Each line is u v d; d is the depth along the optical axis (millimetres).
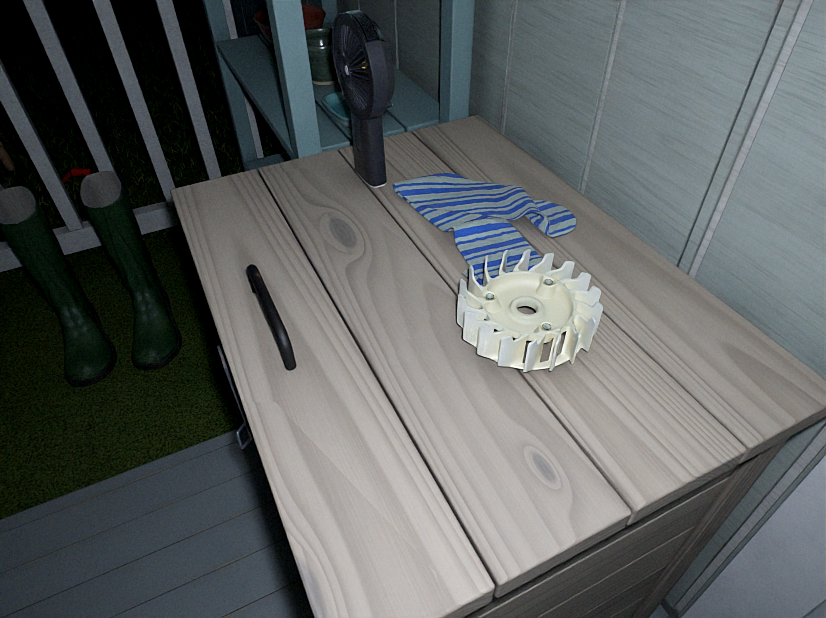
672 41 590
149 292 1377
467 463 459
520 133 888
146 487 1130
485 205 716
